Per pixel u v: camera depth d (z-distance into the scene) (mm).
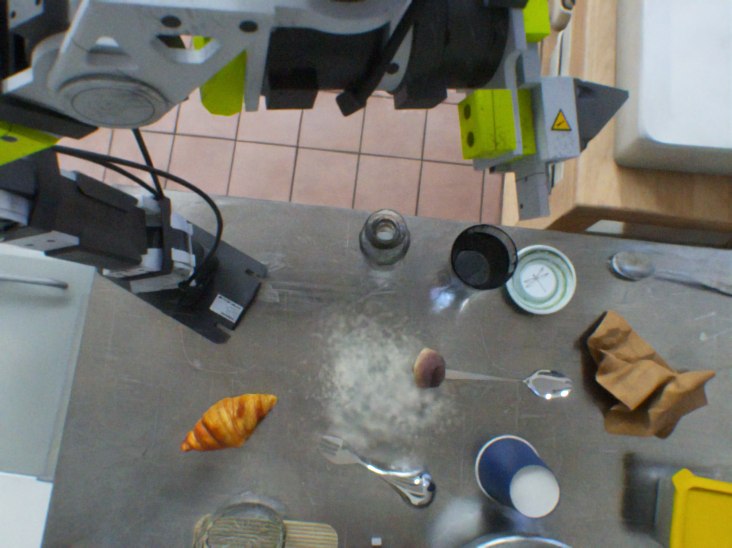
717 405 706
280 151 1695
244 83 253
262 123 1710
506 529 684
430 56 245
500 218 1655
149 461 701
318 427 706
